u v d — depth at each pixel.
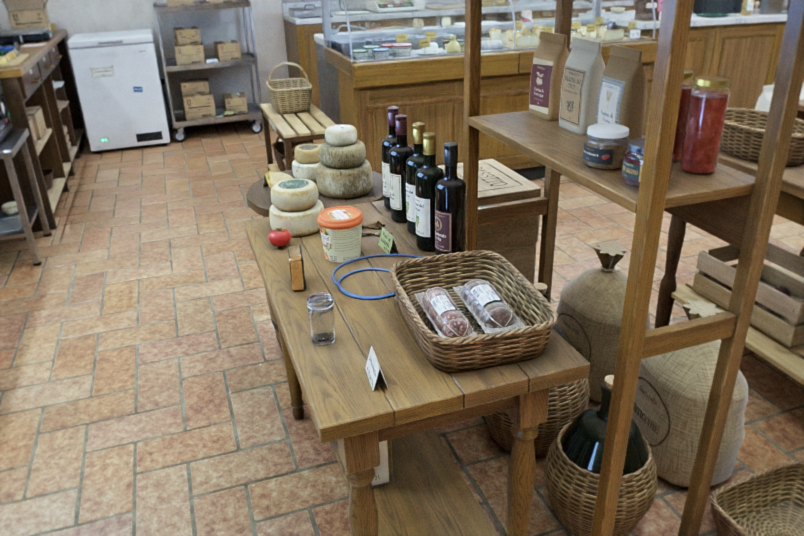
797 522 1.723
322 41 4.162
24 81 3.475
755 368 2.369
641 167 1.203
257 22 5.734
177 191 4.310
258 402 2.273
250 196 2.226
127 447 2.078
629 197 1.181
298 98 4.022
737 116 2.207
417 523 1.559
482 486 1.892
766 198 1.213
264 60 5.882
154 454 2.046
